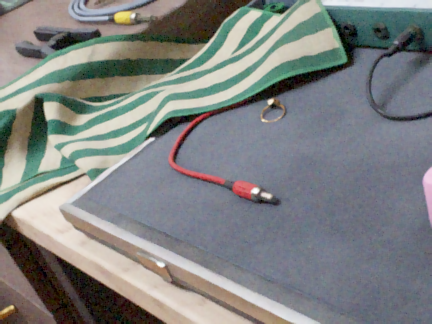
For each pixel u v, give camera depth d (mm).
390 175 384
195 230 398
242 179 427
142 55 712
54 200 545
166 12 731
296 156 430
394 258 330
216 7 791
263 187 413
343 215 368
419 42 484
